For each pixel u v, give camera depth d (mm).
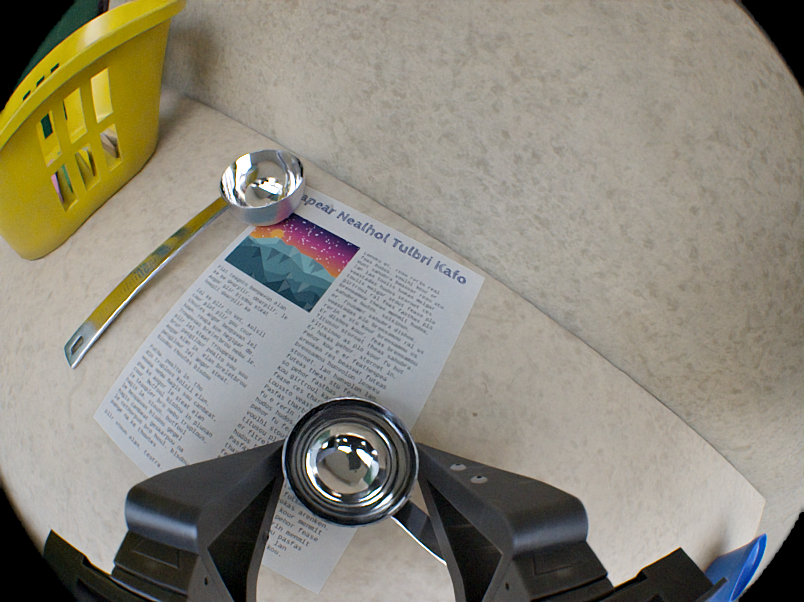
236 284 168
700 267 129
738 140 82
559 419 168
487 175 170
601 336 193
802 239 77
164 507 53
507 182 167
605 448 163
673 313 153
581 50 103
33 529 53
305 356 158
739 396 147
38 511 68
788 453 125
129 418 121
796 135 53
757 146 76
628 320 174
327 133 209
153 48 130
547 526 62
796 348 101
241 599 67
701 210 113
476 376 171
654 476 158
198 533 52
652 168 118
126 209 175
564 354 189
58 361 119
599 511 144
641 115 107
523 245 186
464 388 167
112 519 94
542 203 163
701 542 135
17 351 108
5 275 122
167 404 130
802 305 90
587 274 173
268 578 104
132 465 111
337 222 202
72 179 131
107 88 197
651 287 153
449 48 133
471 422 159
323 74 177
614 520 142
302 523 121
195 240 176
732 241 110
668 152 109
